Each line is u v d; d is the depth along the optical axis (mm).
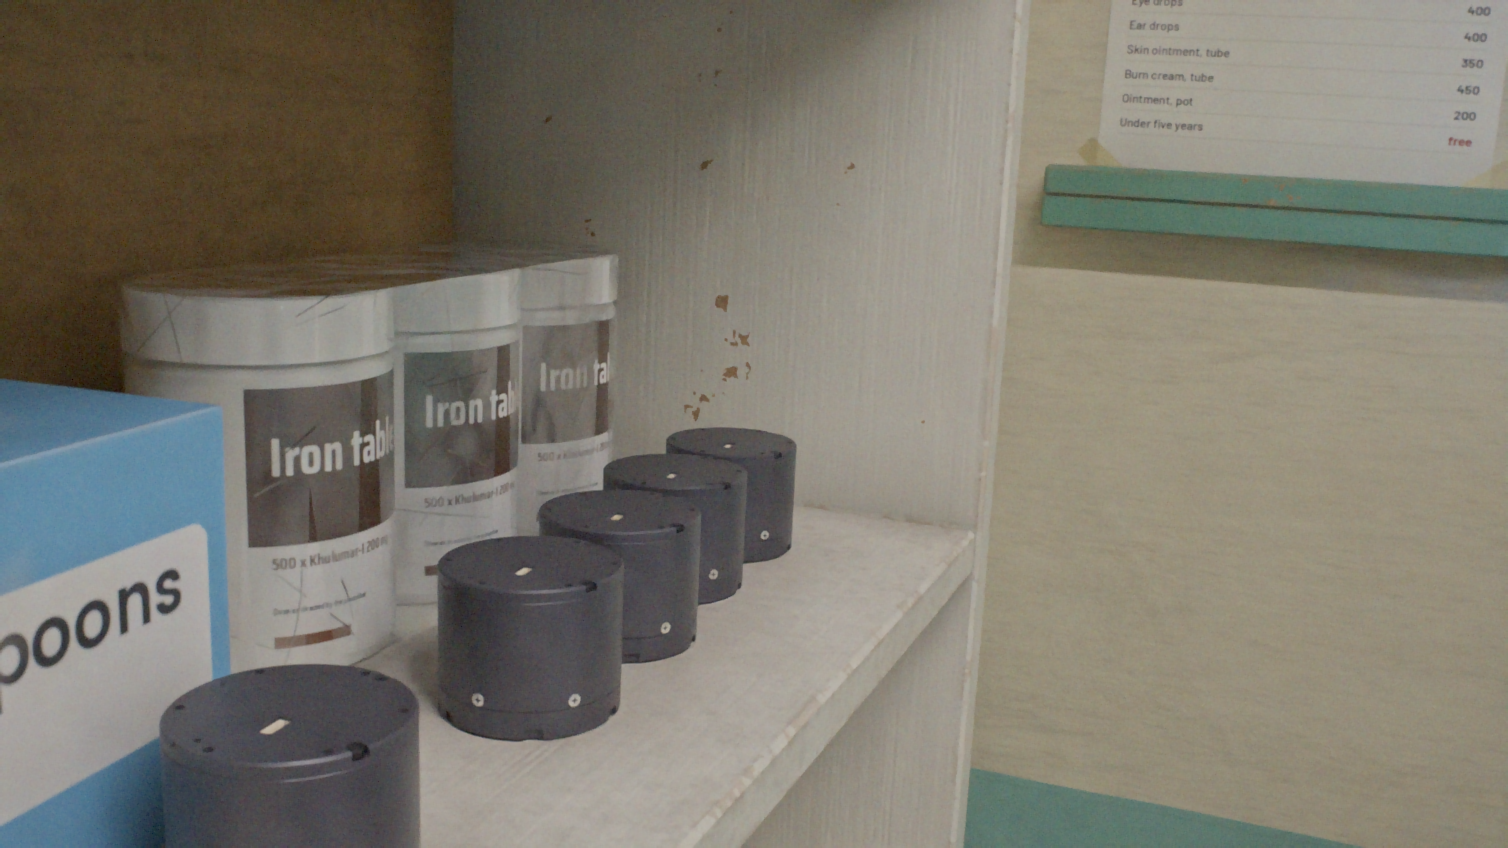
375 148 626
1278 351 1141
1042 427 1225
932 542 595
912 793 649
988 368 602
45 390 334
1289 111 1105
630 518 451
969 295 599
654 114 639
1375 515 1134
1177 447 1185
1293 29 1094
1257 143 1118
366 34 610
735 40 619
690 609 457
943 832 647
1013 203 600
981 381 604
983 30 578
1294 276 1126
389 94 631
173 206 517
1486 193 1018
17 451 275
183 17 511
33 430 293
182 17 510
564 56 651
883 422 624
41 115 458
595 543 436
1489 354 1082
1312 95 1097
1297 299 1128
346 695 304
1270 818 1208
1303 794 1194
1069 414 1214
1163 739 1232
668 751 385
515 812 347
